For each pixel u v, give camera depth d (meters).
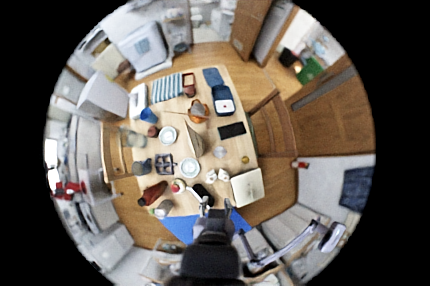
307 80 1.122
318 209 0.598
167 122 0.501
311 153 0.862
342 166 0.331
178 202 0.470
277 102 0.472
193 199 0.473
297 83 1.357
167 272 0.517
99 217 0.589
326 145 0.590
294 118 1.076
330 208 0.379
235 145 0.500
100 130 1.140
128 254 0.616
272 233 0.831
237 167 0.491
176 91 0.504
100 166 1.051
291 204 1.153
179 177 0.481
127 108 1.218
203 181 0.482
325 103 0.474
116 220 0.950
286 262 0.295
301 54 1.508
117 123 1.196
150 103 0.509
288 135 0.451
